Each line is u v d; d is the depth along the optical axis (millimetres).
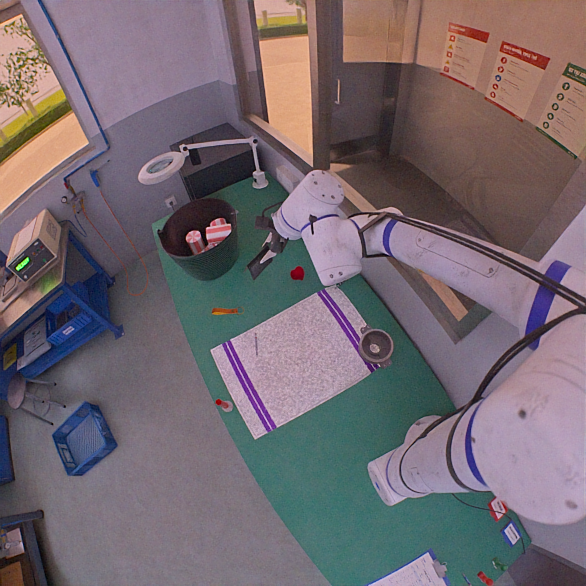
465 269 356
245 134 1605
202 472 1500
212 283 1179
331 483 770
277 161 1388
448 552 551
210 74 1382
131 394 1774
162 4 779
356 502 725
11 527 893
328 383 943
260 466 814
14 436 1482
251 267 884
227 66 1200
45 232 1252
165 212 2186
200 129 1739
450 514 637
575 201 256
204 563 1127
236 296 1140
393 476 498
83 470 1381
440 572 503
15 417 1586
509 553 480
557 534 381
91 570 963
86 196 1584
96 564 1000
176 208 2222
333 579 561
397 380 930
